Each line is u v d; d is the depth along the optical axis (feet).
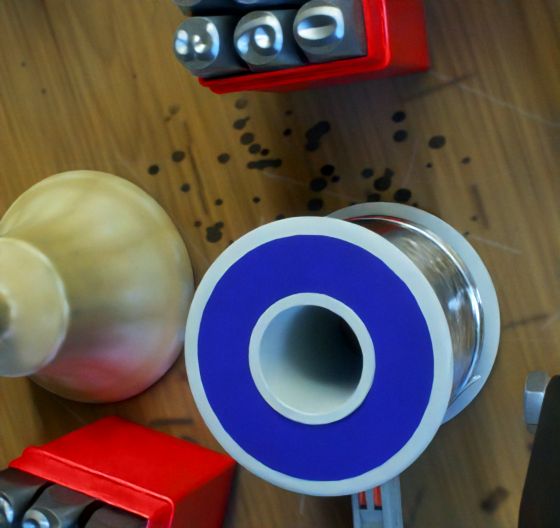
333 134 1.238
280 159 1.262
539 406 1.129
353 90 1.225
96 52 1.327
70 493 1.140
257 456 1.052
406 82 1.204
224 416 1.060
